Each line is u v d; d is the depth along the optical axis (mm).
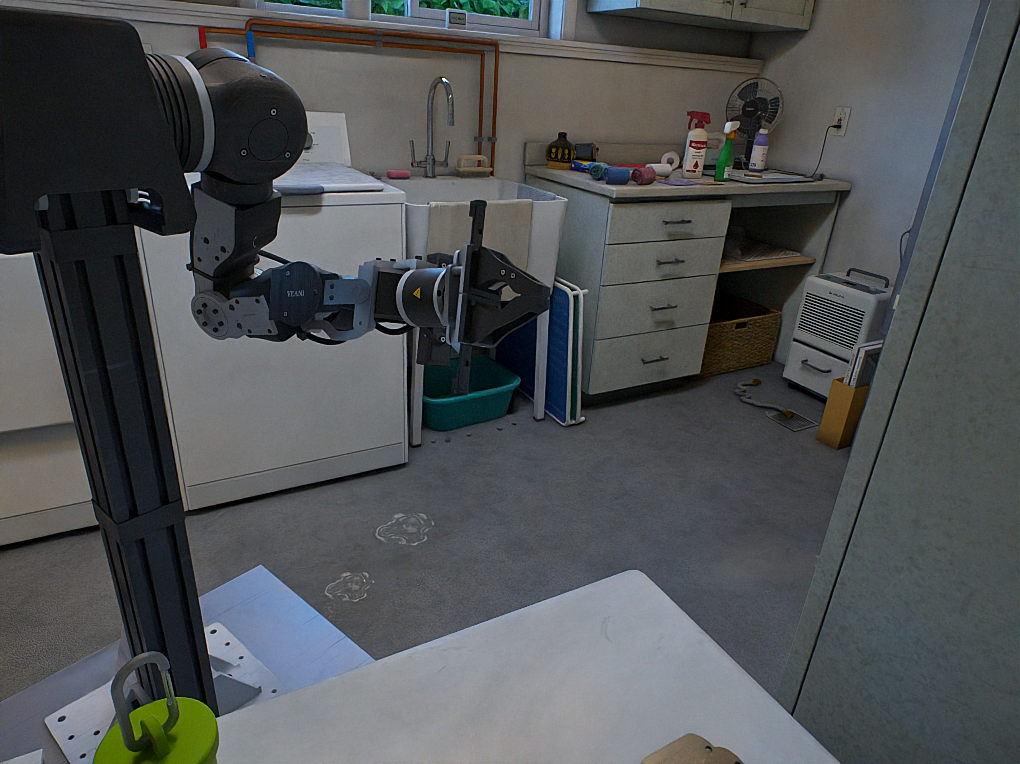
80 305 551
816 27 2931
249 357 1835
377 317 686
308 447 2030
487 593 1720
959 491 410
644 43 2970
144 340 600
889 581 461
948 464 414
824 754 407
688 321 2748
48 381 1616
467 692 432
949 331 401
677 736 411
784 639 1633
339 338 662
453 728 408
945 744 444
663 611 510
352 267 1878
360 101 2391
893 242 2777
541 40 2611
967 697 426
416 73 2448
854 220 2913
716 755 393
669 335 2725
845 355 2745
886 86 2704
